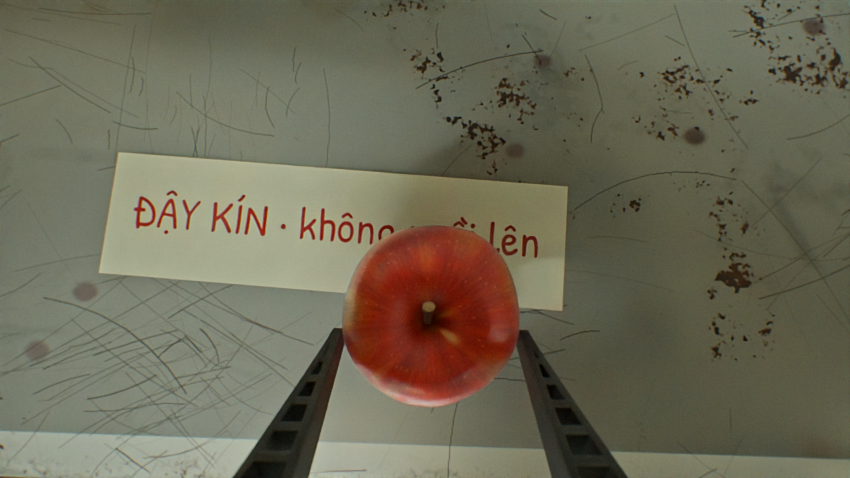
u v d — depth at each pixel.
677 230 0.207
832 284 0.204
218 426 0.199
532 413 0.199
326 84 0.217
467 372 0.131
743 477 0.195
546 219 0.208
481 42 0.219
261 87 0.218
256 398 0.201
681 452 0.196
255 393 0.201
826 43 0.217
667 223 0.208
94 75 0.219
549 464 0.116
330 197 0.210
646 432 0.197
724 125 0.213
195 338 0.204
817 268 0.205
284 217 0.210
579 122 0.214
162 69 0.219
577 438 0.112
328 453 0.198
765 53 0.217
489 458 0.197
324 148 0.214
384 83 0.217
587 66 0.217
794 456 0.195
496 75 0.217
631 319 0.203
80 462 0.198
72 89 0.218
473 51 0.219
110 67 0.220
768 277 0.204
